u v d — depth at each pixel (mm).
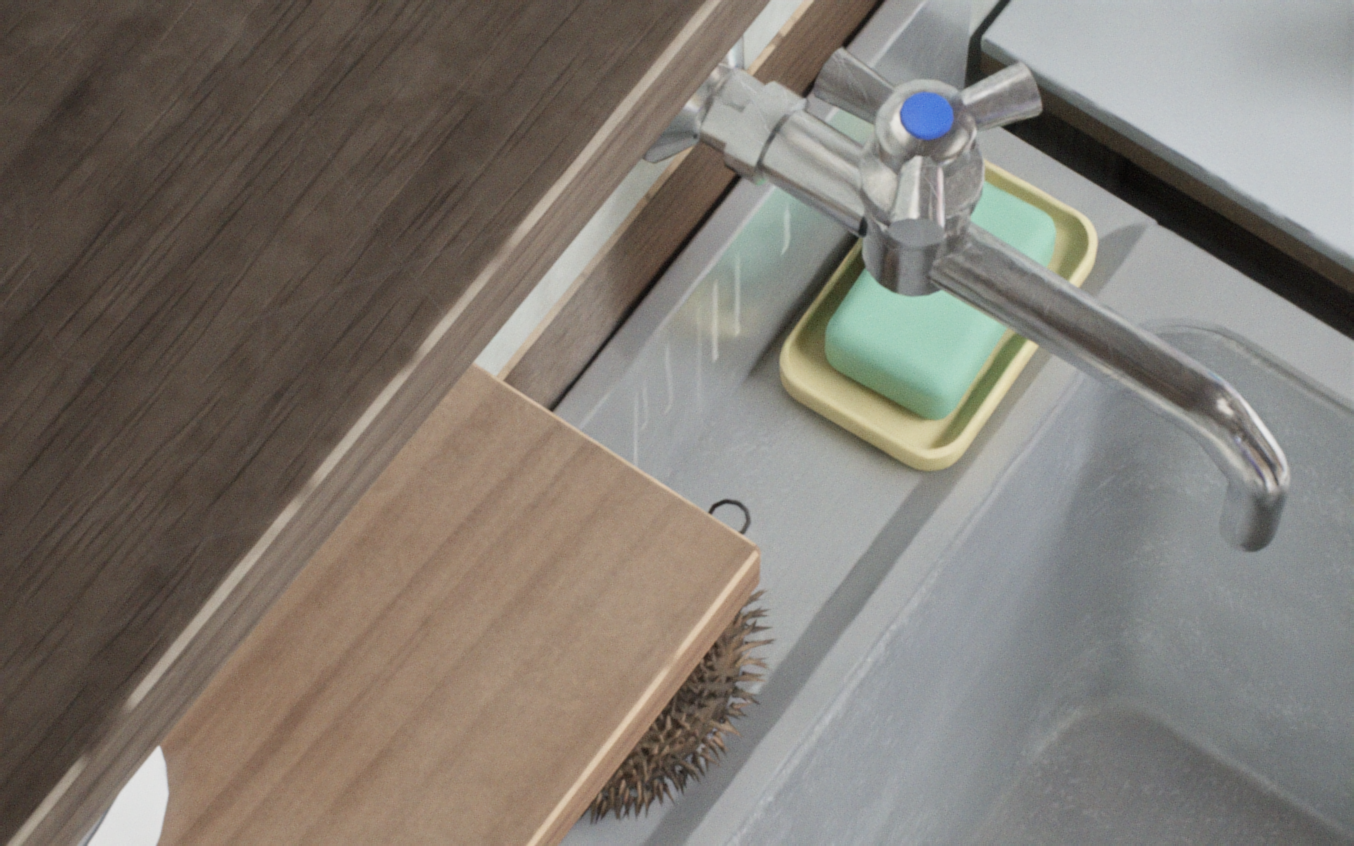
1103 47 1506
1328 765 1656
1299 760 1669
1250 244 1548
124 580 484
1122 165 1558
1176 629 1648
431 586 827
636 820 1369
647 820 1369
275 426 493
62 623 482
